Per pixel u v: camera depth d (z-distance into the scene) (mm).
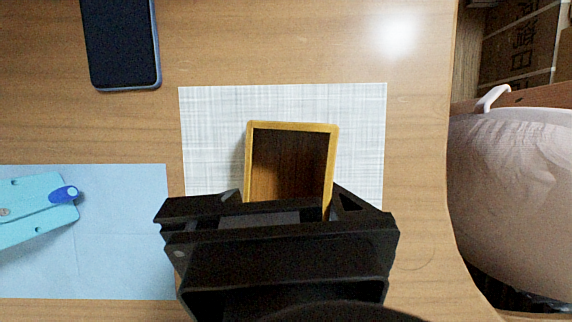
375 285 97
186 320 275
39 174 233
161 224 121
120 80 231
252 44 232
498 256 349
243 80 237
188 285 87
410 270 257
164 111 244
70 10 234
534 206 251
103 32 226
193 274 90
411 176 243
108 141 250
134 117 246
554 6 670
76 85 244
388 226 97
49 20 236
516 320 399
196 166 248
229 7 228
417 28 224
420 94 232
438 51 226
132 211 259
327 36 228
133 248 265
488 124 291
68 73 242
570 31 639
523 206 260
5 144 255
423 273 257
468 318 262
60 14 235
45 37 238
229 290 100
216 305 124
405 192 246
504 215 283
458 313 262
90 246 266
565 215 233
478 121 307
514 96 342
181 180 253
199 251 99
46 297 277
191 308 96
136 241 264
